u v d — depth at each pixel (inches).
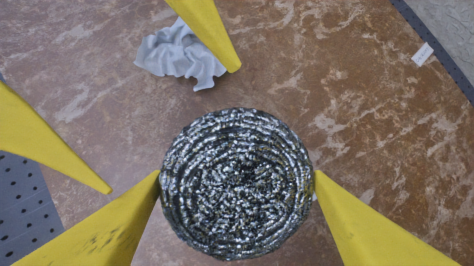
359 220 4.85
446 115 22.11
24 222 16.23
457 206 19.72
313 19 23.56
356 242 4.38
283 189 6.03
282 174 6.03
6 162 17.21
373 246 4.18
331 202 5.56
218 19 6.59
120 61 20.38
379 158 20.24
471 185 20.40
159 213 17.41
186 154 5.77
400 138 20.95
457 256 18.52
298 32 22.96
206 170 5.61
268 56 21.92
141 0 22.30
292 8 23.69
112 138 18.55
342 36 23.34
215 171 5.62
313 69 22.00
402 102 21.97
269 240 6.41
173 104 19.79
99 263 3.62
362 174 19.71
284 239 6.47
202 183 5.61
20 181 16.93
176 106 19.77
